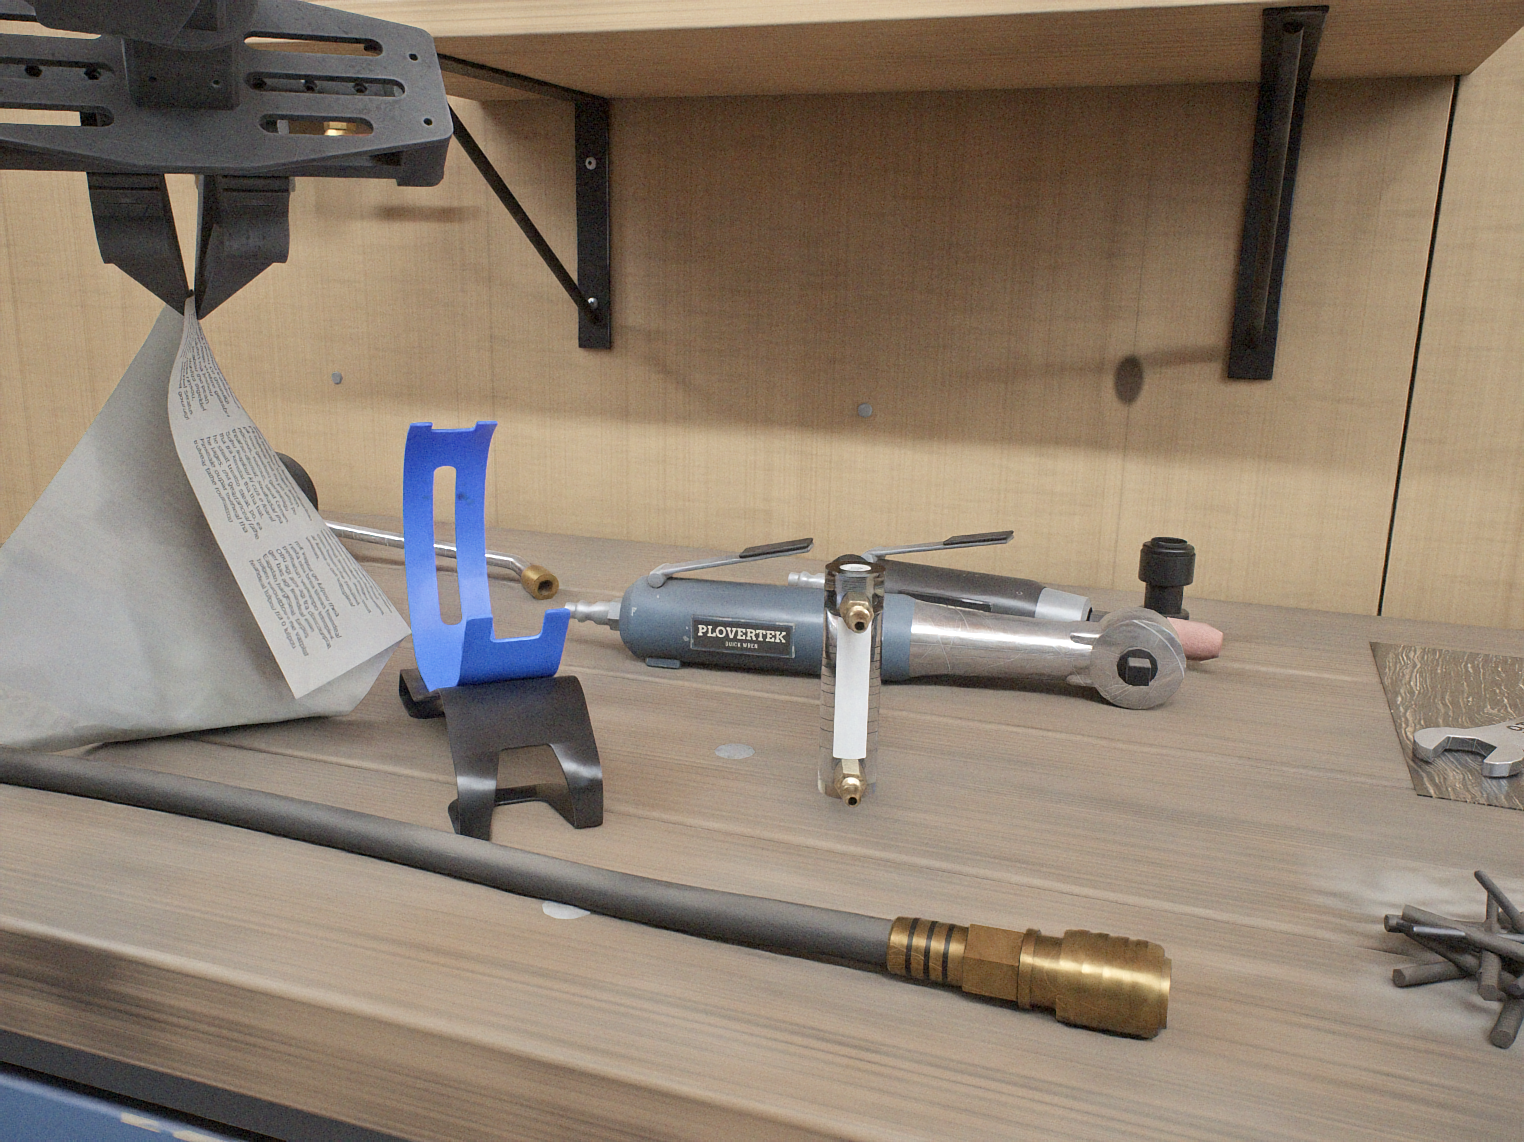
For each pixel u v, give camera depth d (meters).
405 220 0.924
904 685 0.613
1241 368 0.753
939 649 0.594
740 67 0.699
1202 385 0.766
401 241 0.929
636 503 0.910
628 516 0.914
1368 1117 0.309
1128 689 0.585
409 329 0.942
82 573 0.476
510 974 0.361
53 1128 0.444
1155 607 0.666
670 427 0.888
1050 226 0.776
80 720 0.492
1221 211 0.742
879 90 0.782
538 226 0.890
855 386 0.838
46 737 0.490
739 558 0.614
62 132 0.359
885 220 0.808
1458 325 0.715
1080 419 0.794
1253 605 0.773
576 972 0.363
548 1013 0.343
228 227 0.410
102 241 0.397
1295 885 0.424
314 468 0.998
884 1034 0.337
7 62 0.364
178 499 0.498
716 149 0.835
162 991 0.369
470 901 0.401
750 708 0.577
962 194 0.789
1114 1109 0.309
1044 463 0.807
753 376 0.860
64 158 0.373
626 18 0.595
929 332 0.814
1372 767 0.525
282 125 0.904
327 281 0.957
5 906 0.394
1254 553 0.777
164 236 0.403
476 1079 0.336
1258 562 0.777
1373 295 0.726
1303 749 0.543
